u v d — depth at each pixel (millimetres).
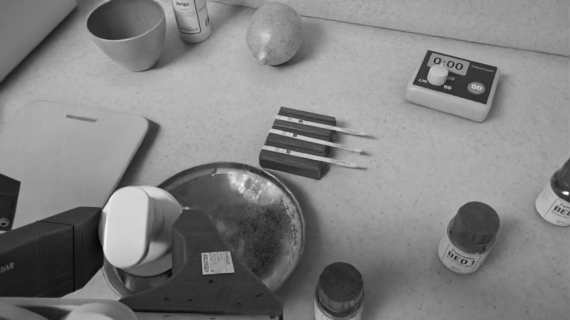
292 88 618
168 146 561
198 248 152
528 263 455
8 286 148
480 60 642
